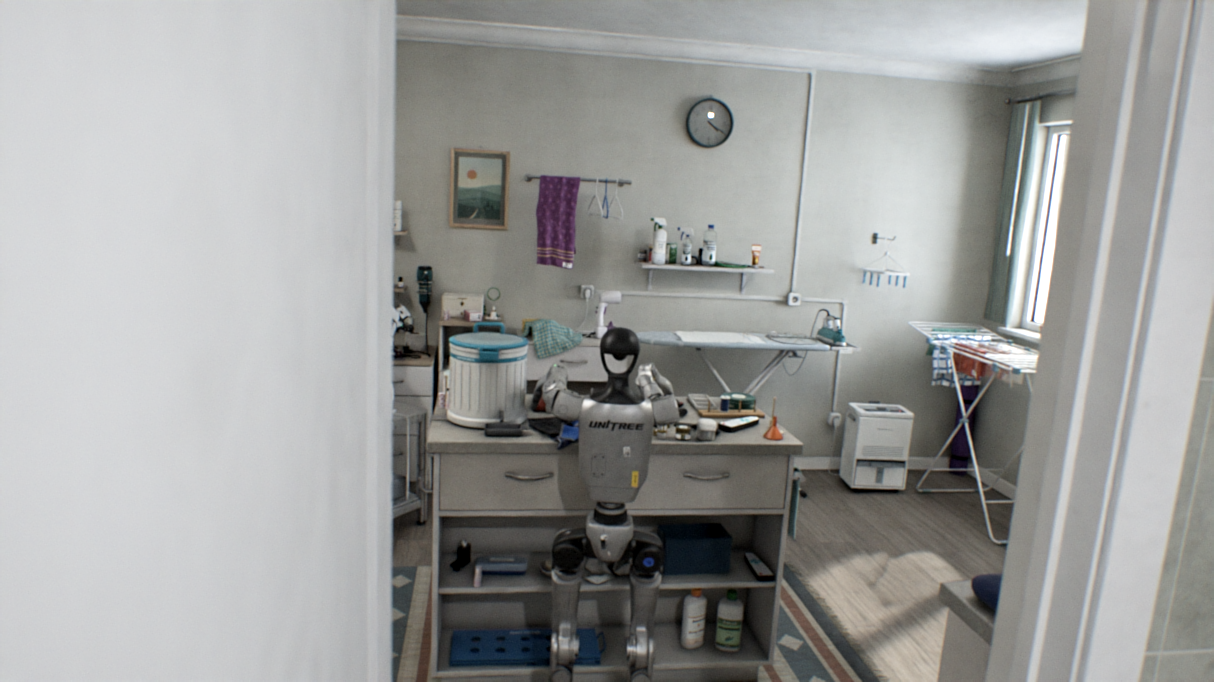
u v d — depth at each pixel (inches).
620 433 85.66
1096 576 31.93
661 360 194.68
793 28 160.89
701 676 110.81
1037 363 35.79
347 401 16.87
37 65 4.66
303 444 12.53
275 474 10.76
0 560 4.41
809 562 151.20
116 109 5.72
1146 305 29.86
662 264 182.56
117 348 5.86
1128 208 30.57
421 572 138.56
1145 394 30.18
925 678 114.93
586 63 179.21
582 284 188.39
